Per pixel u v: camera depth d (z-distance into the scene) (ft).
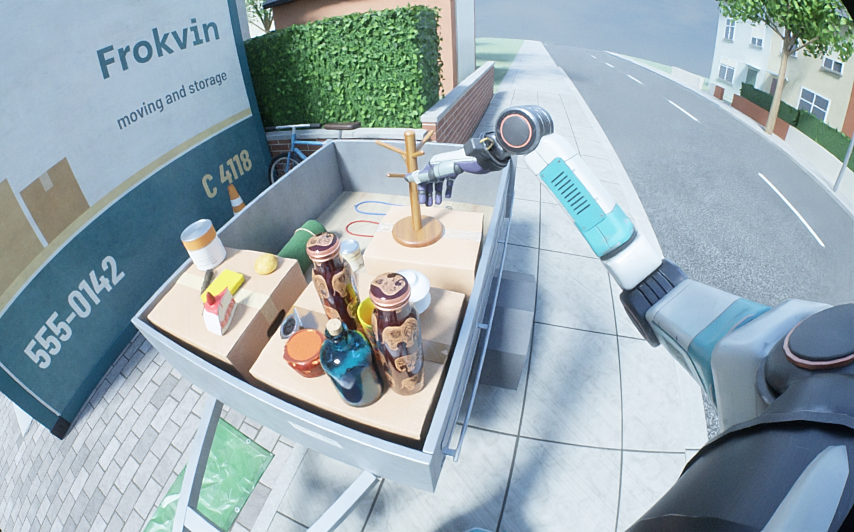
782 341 0.307
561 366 4.413
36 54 1.846
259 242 4.032
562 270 5.959
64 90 2.696
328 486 3.314
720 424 0.474
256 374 1.993
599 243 1.312
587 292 5.472
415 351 1.546
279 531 2.810
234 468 3.389
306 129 8.223
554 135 1.340
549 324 5.032
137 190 4.876
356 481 2.291
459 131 9.700
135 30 3.586
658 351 4.327
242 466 3.426
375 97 7.253
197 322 2.350
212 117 6.318
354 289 1.807
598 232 1.297
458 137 9.690
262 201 3.946
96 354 4.188
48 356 3.080
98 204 4.048
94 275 4.146
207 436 2.561
